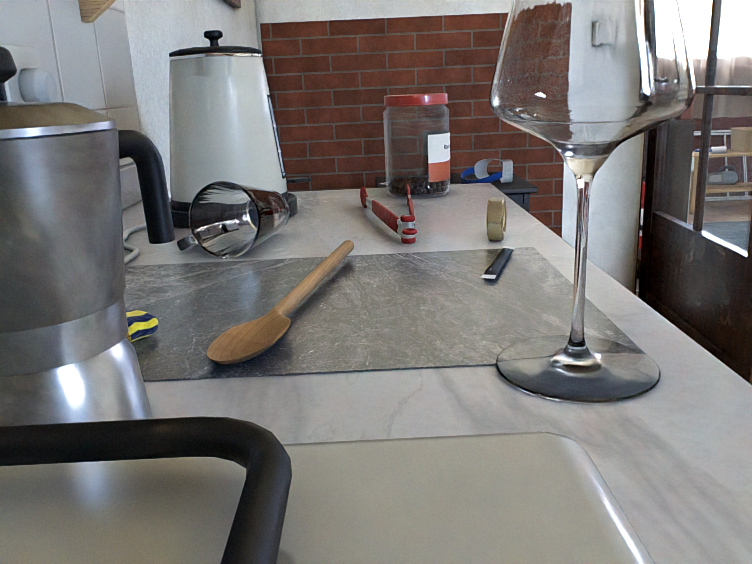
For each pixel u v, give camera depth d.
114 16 1.100
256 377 0.419
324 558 0.141
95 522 0.156
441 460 0.175
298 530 0.150
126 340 0.326
